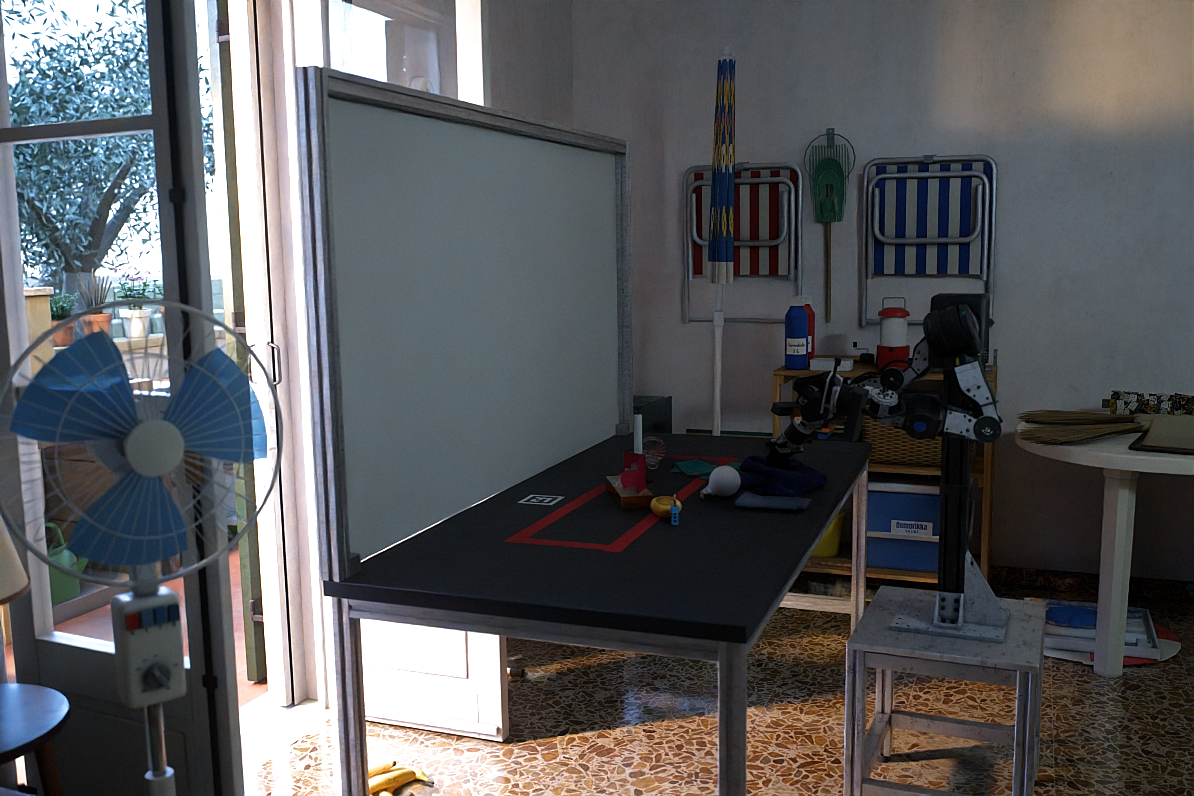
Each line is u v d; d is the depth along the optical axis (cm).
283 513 325.3
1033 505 429.3
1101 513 420.5
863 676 247.6
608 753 298.9
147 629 161.5
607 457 332.5
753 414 465.9
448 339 259.1
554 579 212.3
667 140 463.9
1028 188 414.9
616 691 340.4
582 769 290.0
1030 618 260.8
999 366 427.2
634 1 461.2
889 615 264.9
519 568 219.9
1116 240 406.2
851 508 455.8
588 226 341.8
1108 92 400.6
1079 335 415.1
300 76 200.8
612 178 360.7
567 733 311.6
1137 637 365.6
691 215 456.2
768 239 448.9
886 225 431.0
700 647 190.2
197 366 155.2
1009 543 434.5
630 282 368.8
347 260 218.6
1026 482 429.1
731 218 422.6
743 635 185.2
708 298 466.4
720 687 188.9
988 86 415.3
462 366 266.1
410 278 241.8
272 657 342.0
